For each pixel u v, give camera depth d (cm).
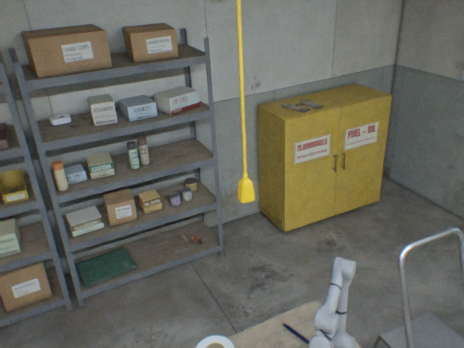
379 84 450.5
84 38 274.5
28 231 337.6
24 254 312.5
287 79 399.7
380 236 402.5
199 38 348.9
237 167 413.0
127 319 328.4
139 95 345.2
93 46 278.7
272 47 380.4
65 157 338.9
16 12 289.9
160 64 296.5
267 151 398.9
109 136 300.2
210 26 349.1
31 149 326.1
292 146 372.3
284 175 381.9
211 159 342.9
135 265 359.0
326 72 415.8
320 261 375.1
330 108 377.5
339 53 413.9
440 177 432.9
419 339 203.1
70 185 313.2
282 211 401.9
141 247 384.4
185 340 308.3
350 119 389.1
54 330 323.5
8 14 288.5
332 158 398.0
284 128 362.8
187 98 324.3
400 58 441.4
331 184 410.2
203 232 399.2
